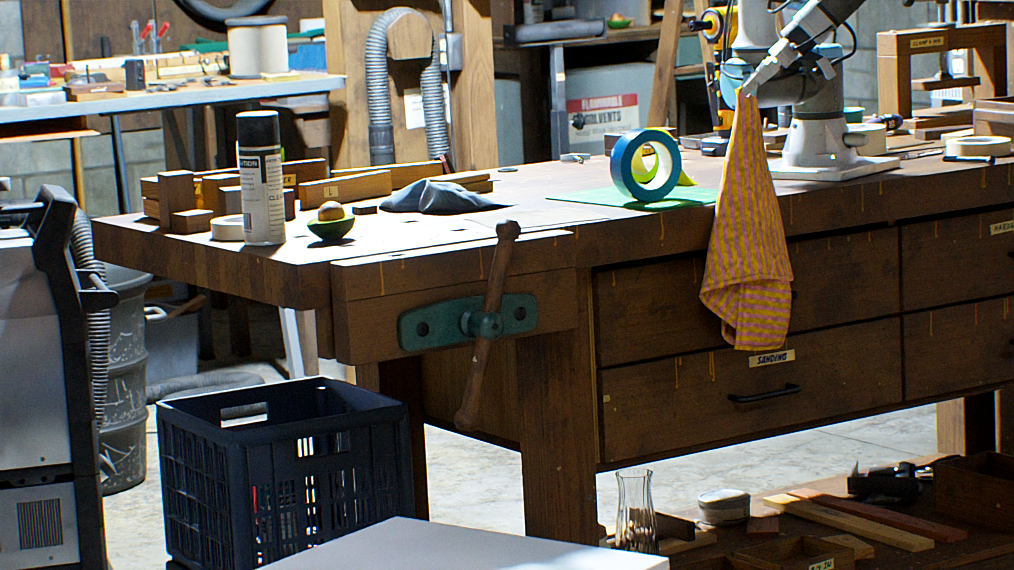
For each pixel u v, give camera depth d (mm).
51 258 4558
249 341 7567
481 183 4210
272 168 3707
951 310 4307
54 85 6562
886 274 4214
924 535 4541
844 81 9648
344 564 3288
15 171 8358
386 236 3753
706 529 4672
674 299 3968
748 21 4137
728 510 4683
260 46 6645
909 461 5122
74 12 8389
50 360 4570
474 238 3683
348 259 3564
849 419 4231
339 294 3507
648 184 4007
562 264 3688
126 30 8501
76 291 4565
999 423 5225
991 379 4379
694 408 4016
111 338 5802
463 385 4249
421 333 3545
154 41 7152
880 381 4234
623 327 3918
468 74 6829
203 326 7507
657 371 3966
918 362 4278
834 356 4170
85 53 8428
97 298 4581
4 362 4546
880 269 4205
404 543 3378
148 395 6880
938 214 5012
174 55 7184
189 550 4138
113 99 6229
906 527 4580
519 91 8824
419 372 4361
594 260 3805
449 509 5576
